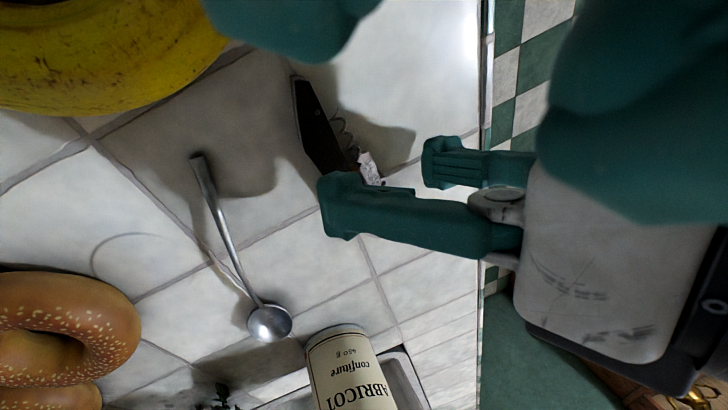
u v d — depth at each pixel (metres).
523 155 0.119
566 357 1.747
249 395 0.337
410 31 0.134
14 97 0.094
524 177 0.118
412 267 0.252
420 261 0.249
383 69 0.142
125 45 0.090
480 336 0.385
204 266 0.196
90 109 0.102
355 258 0.227
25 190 0.139
